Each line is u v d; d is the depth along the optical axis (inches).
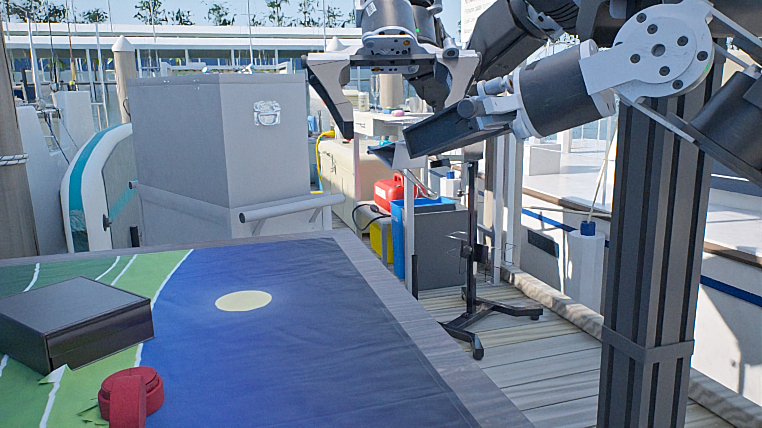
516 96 15.30
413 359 25.66
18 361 26.28
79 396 23.08
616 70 14.03
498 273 116.47
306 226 62.95
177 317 30.95
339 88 20.20
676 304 21.39
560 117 15.43
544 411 71.46
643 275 21.10
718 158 14.67
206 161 58.05
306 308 31.84
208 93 55.34
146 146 68.72
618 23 22.79
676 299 21.34
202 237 61.67
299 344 27.39
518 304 106.32
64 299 28.02
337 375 24.37
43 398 23.05
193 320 30.50
